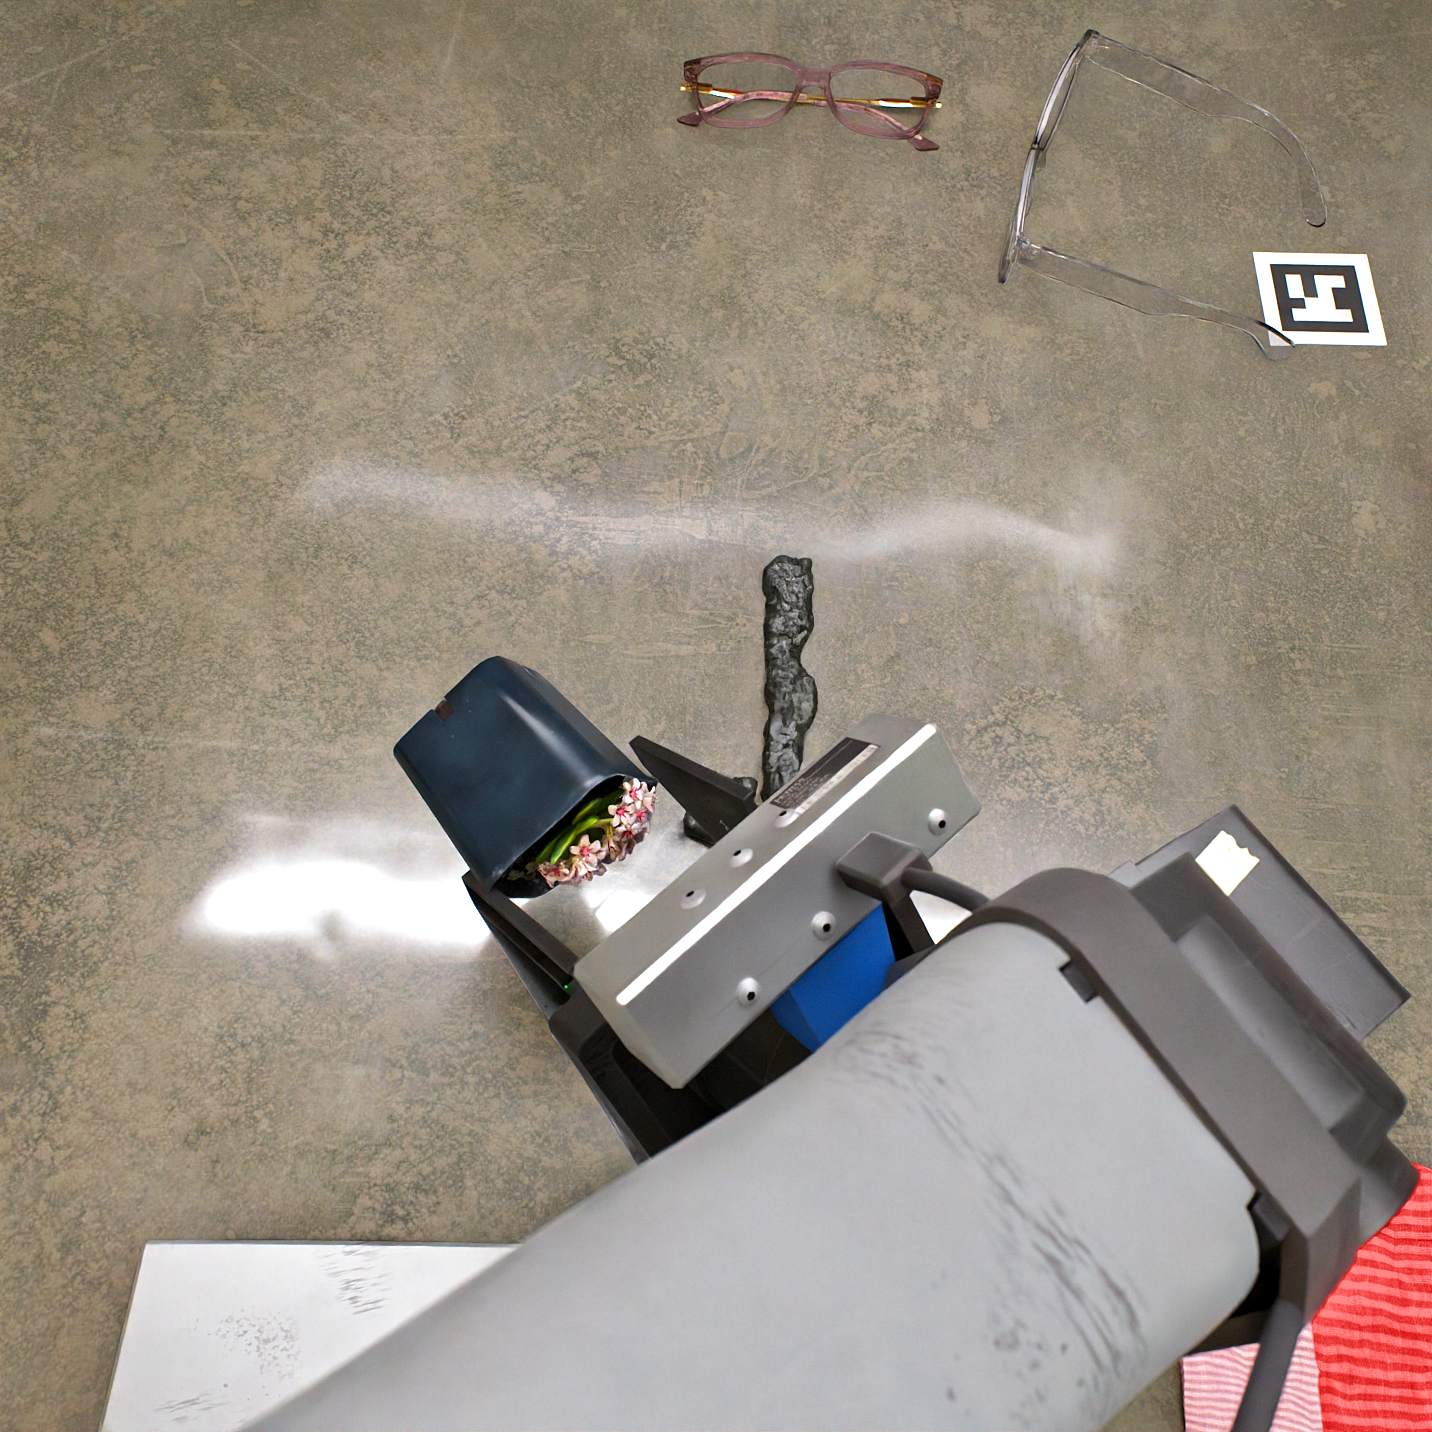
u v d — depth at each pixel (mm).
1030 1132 178
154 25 731
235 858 550
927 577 630
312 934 539
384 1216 500
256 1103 512
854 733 305
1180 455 670
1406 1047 555
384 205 696
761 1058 336
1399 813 598
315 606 599
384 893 548
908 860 269
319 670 587
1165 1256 176
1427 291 723
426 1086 519
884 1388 143
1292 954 311
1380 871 586
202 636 589
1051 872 221
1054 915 206
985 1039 184
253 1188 501
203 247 675
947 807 294
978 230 721
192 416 635
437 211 697
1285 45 791
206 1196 499
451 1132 513
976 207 727
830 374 675
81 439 625
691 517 634
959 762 592
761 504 640
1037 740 599
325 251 681
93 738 567
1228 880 317
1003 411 673
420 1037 526
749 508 639
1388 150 763
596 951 284
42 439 624
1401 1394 499
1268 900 317
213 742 570
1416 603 643
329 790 565
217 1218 496
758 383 669
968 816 297
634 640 605
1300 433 680
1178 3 800
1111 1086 189
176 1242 478
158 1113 509
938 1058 179
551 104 733
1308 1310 193
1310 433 681
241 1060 518
